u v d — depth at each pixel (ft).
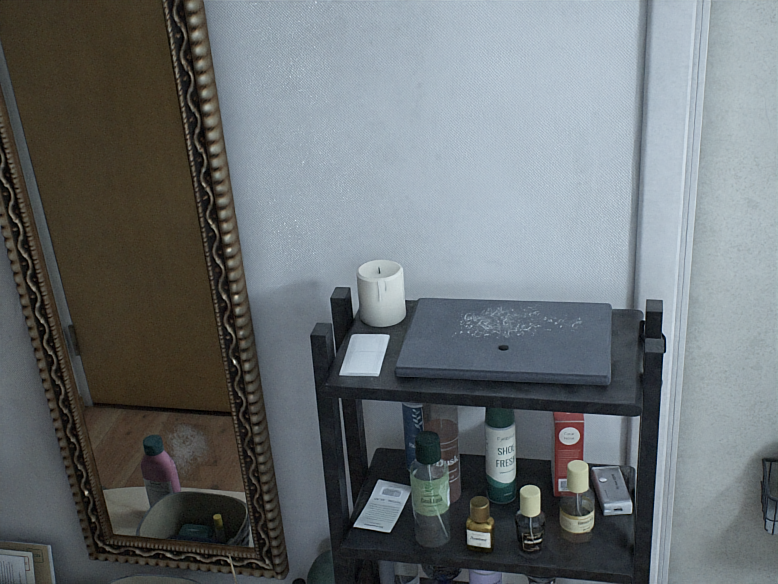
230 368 5.918
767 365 5.538
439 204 5.269
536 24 4.749
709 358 5.591
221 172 5.313
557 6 4.692
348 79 5.060
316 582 6.237
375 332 5.131
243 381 5.942
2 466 6.793
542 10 4.714
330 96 5.120
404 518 5.350
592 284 5.298
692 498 6.035
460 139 5.083
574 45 4.757
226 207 5.409
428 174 5.205
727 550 6.155
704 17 4.583
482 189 5.182
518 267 5.341
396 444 6.036
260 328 5.855
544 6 4.704
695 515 6.086
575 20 4.704
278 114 5.223
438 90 4.991
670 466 5.715
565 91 4.865
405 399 4.697
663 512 5.866
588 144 4.960
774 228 5.180
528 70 4.855
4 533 7.089
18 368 6.369
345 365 4.859
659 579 6.095
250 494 6.343
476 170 5.141
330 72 5.062
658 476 5.711
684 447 5.885
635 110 4.838
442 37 4.867
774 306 5.374
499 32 4.801
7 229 5.748
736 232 5.231
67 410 6.330
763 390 5.613
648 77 4.717
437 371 4.717
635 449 5.654
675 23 4.575
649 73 4.706
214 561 6.693
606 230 5.146
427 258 5.427
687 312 5.266
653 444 4.718
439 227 5.329
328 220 5.444
